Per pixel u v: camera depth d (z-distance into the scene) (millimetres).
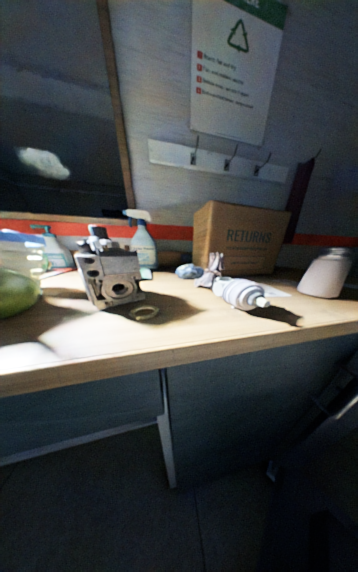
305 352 170
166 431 224
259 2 371
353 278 400
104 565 304
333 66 467
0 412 98
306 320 144
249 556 316
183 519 358
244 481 419
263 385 184
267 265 408
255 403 206
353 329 156
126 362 95
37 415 109
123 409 133
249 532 343
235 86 430
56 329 119
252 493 398
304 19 406
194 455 248
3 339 105
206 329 124
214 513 367
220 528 347
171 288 256
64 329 120
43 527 344
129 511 367
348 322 146
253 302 140
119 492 396
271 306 180
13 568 299
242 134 486
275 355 156
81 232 507
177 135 452
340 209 726
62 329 120
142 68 376
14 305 124
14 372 78
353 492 403
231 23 375
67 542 327
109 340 106
